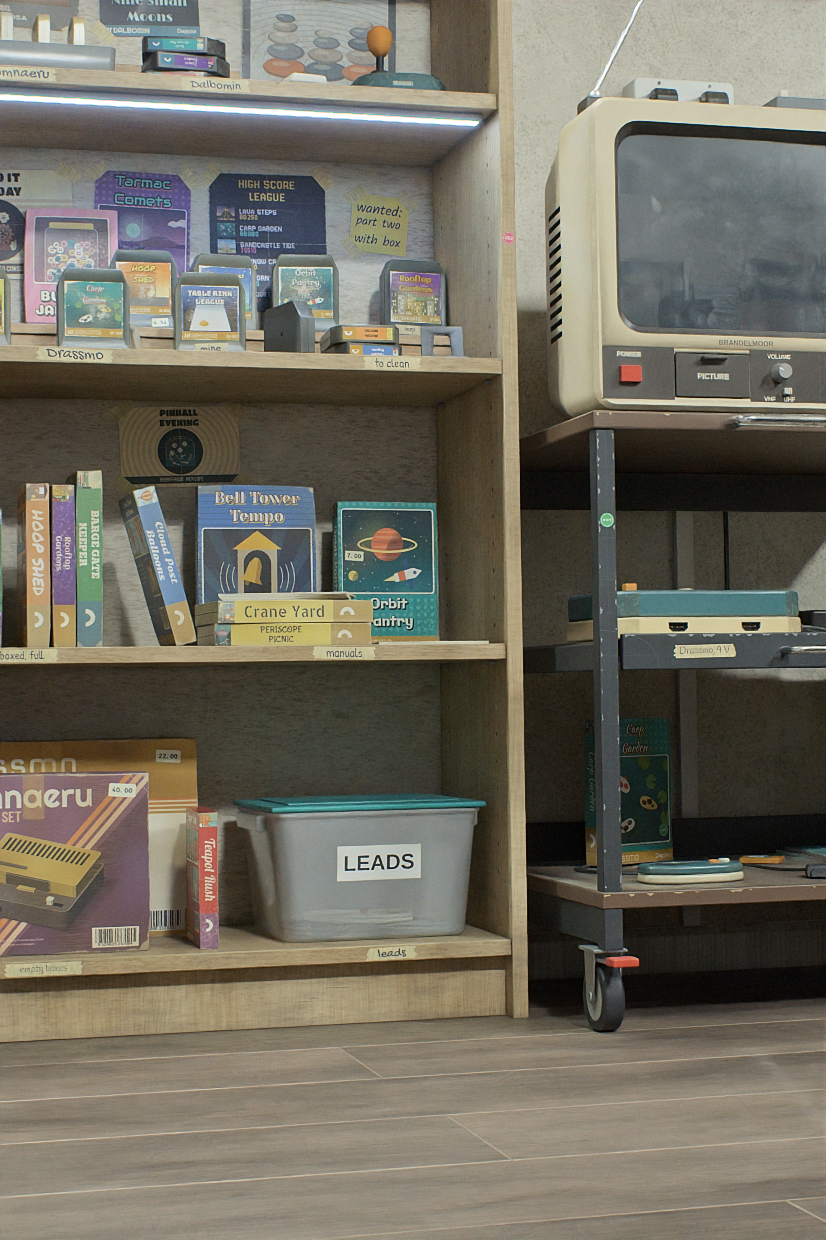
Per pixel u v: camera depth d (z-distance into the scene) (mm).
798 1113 1871
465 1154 1725
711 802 2855
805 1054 2172
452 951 2429
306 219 2706
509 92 2479
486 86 2523
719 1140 1764
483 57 2534
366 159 2705
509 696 2453
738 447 2531
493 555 2507
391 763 2711
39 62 2375
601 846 2319
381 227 2731
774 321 2416
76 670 2613
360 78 2513
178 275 2662
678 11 2884
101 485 2381
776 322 2417
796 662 2379
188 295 2455
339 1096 1983
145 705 2634
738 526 2880
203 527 2575
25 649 2320
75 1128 1852
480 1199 1571
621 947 2316
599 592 2324
